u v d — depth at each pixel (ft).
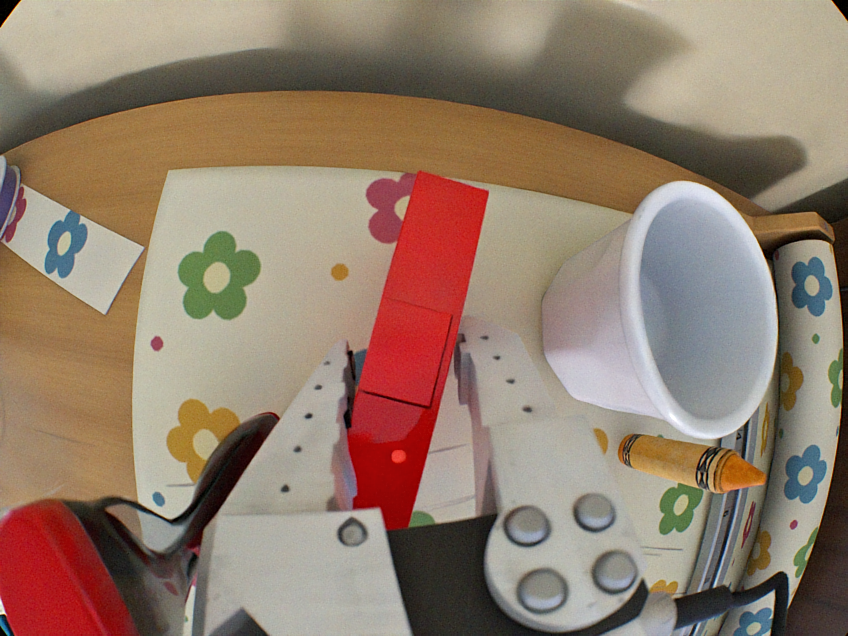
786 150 0.591
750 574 0.525
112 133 0.495
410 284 0.315
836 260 0.636
